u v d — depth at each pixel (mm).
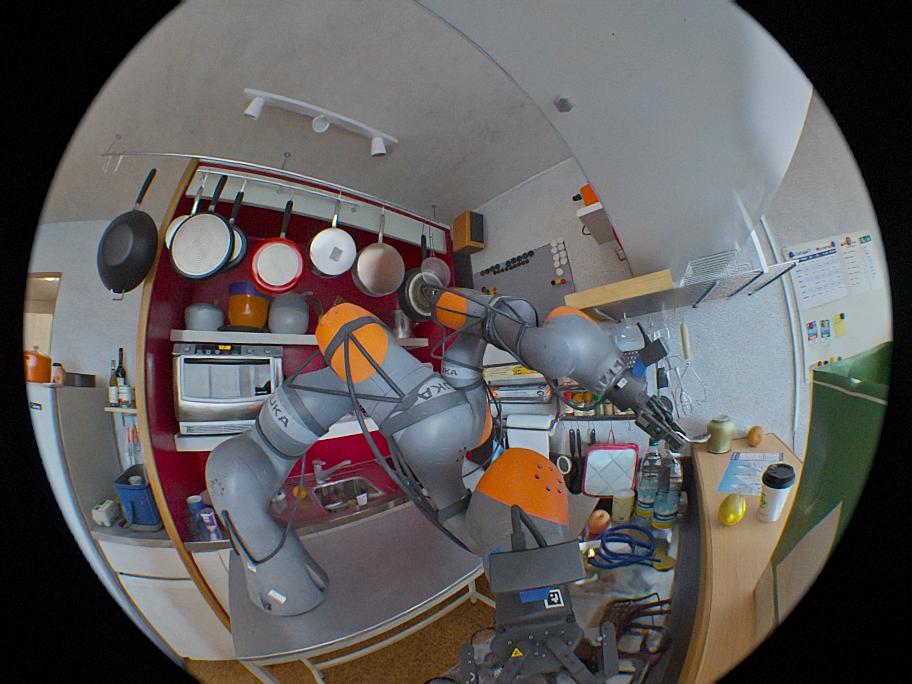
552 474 280
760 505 151
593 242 906
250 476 324
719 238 331
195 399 600
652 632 133
